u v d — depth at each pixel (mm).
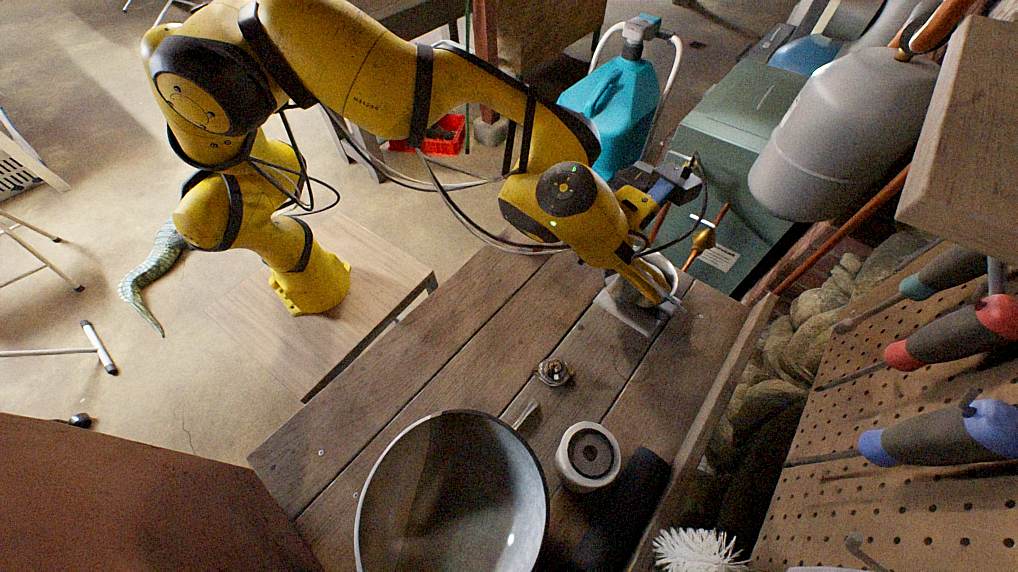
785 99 1098
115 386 1529
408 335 702
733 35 3428
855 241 859
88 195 2223
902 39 532
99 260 1925
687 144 1060
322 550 510
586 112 1716
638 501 498
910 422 264
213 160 538
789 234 1232
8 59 3298
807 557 345
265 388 1517
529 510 498
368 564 442
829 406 465
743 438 824
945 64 305
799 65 1563
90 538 333
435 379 651
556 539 515
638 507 495
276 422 1438
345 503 543
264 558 519
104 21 3780
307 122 2658
